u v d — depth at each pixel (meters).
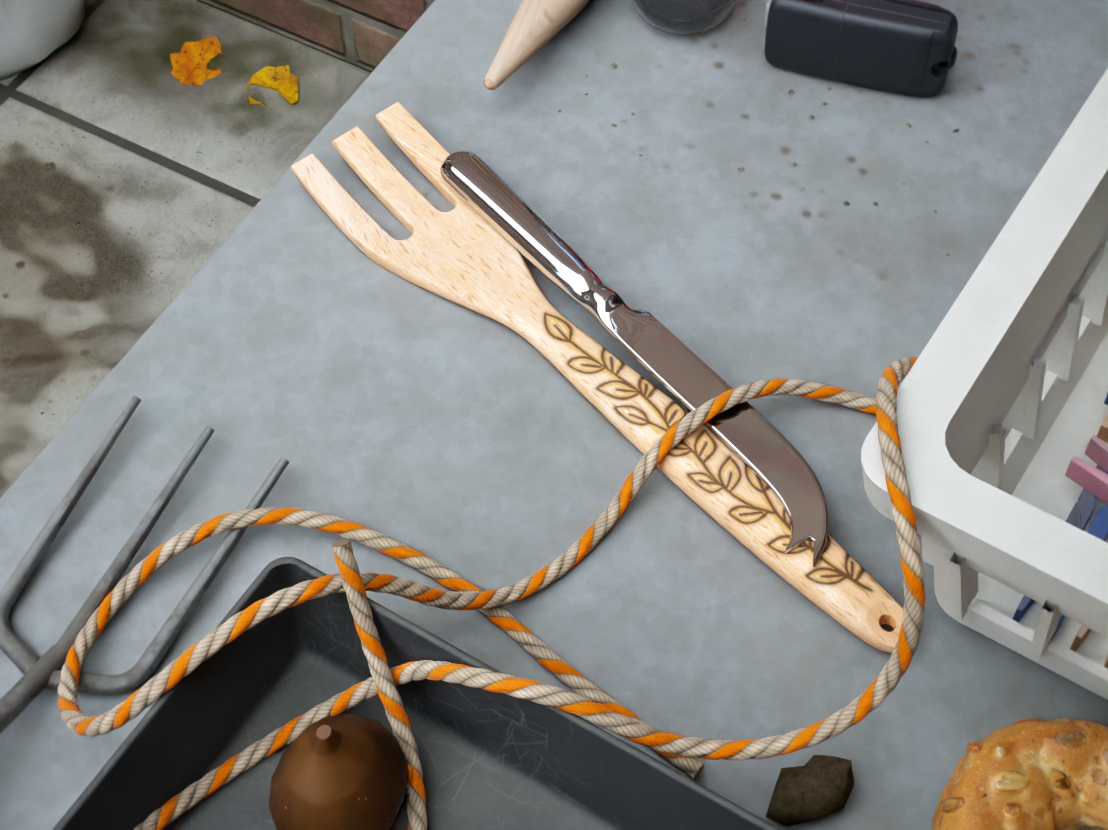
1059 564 0.499
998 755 0.545
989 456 0.587
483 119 0.734
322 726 0.515
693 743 0.534
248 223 0.704
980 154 0.720
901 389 0.533
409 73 0.749
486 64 0.752
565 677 0.586
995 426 0.578
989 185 0.711
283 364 0.665
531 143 0.726
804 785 0.553
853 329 0.671
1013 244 0.564
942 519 0.508
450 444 0.644
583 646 0.598
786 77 0.746
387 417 0.651
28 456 1.674
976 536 0.505
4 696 0.574
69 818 0.513
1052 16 0.765
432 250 0.686
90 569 0.616
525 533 0.623
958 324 0.547
